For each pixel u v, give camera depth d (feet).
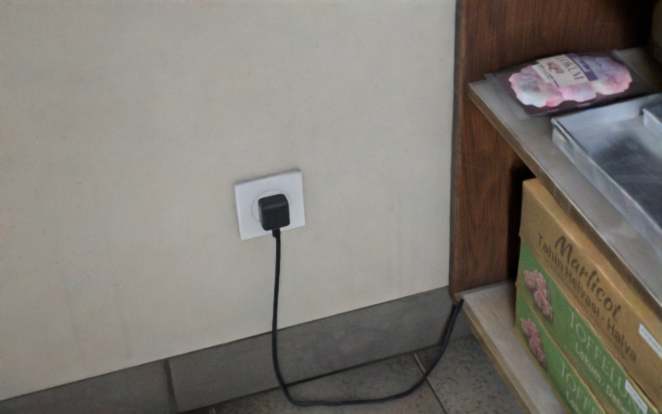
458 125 4.536
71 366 4.703
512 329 4.838
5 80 3.881
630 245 3.582
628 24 4.518
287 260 4.758
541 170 3.948
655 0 4.397
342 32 4.210
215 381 5.023
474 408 5.034
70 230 4.317
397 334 5.232
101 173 4.218
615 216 3.705
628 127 4.101
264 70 4.194
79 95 4.005
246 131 4.321
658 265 3.499
